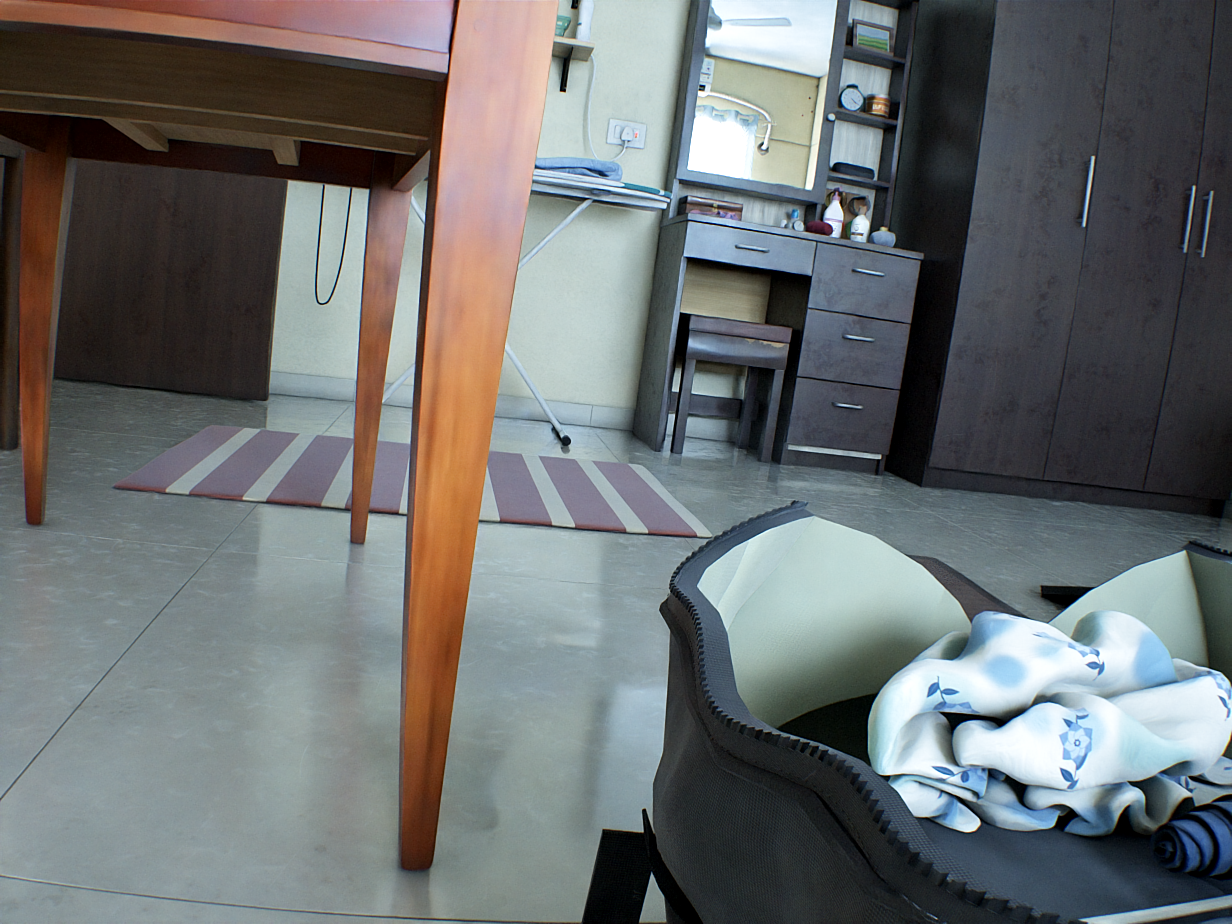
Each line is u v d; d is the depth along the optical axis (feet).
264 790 2.486
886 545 1.834
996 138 8.846
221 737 2.732
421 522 2.020
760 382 10.705
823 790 0.777
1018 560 6.669
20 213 5.575
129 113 3.088
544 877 2.295
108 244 8.965
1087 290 9.340
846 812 0.734
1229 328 9.740
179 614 3.631
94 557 4.114
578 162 8.851
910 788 1.405
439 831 2.435
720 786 0.940
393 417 9.538
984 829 1.414
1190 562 1.968
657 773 1.315
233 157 4.380
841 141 10.480
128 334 9.149
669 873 1.483
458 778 2.733
